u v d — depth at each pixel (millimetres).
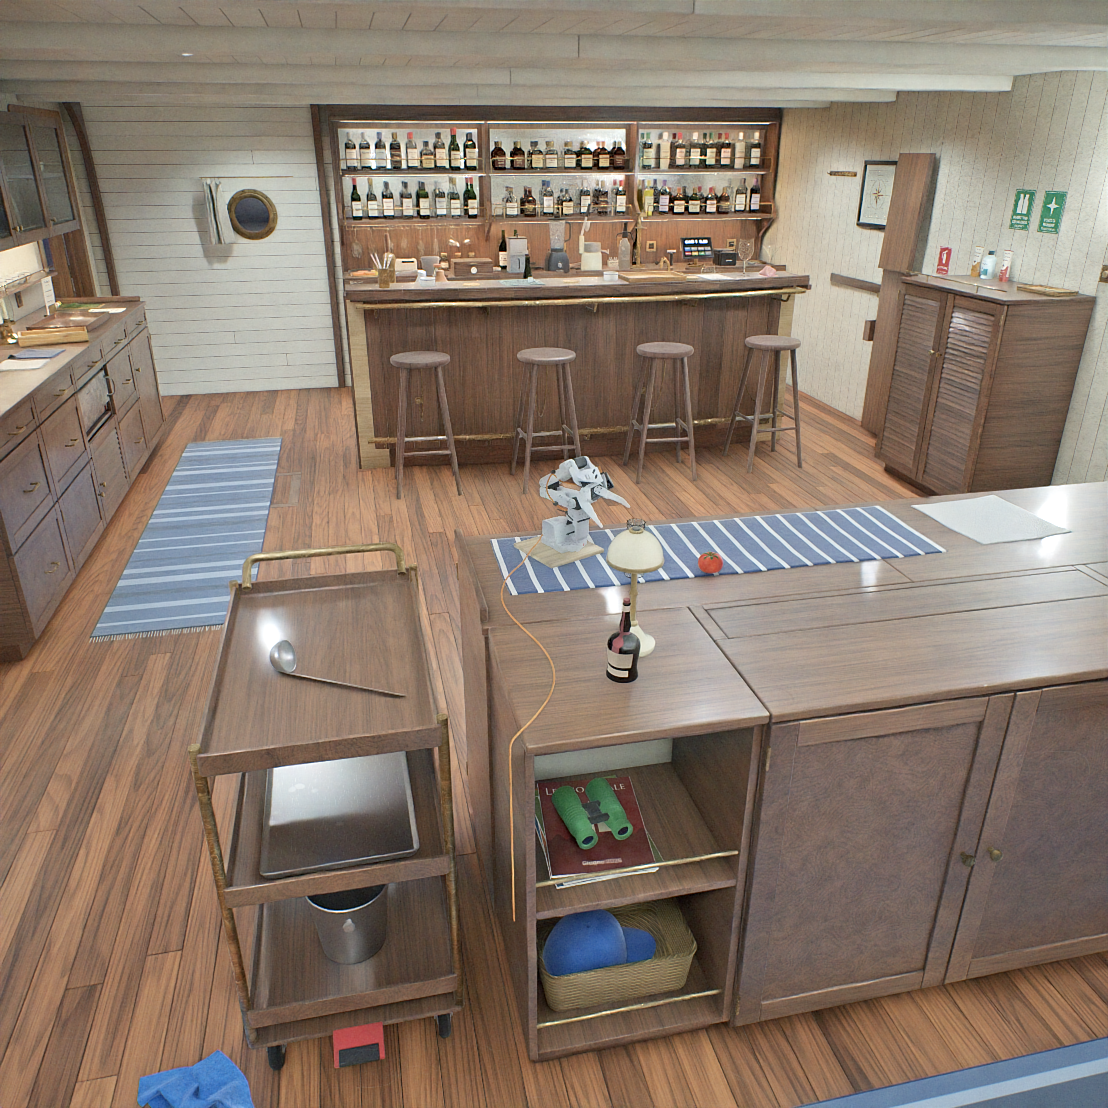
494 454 5618
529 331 5330
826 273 6774
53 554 3717
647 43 3094
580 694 1640
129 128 6474
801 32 2996
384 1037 1984
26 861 2479
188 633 3654
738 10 2104
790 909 1810
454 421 5490
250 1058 1939
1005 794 1798
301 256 7136
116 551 4407
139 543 4481
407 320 5214
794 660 1747
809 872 1778
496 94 5247
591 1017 1847
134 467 5149
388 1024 2014
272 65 4017
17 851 2516
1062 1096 1850
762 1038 1979
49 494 3716
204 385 7271
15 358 4140
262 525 4693
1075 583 2055
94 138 6463
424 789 1954
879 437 5392
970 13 2219
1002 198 4908
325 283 7248
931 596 1997
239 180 6803
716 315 5578
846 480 5331
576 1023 1904
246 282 7120
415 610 2071
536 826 1897
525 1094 1864
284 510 4906
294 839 1808
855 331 6456
